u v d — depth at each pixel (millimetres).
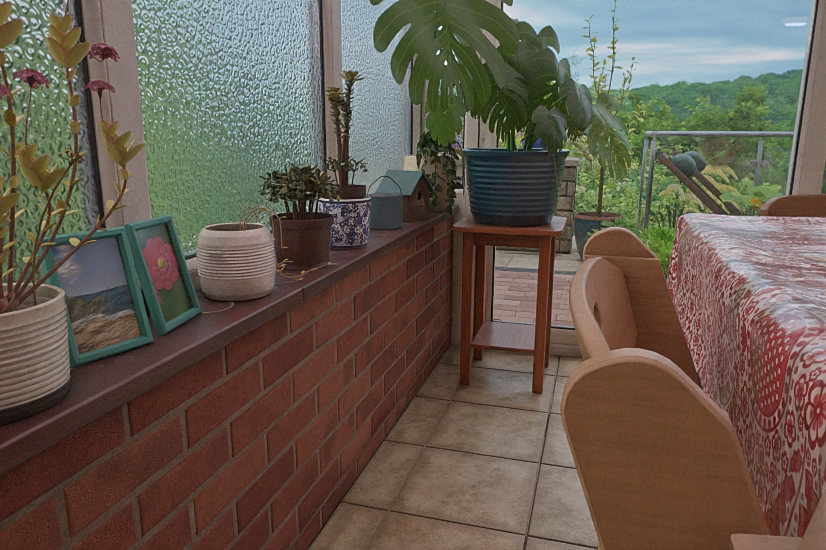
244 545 1112
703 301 818
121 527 808
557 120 1999
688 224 1031
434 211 2278
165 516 892
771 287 582
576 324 423
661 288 692
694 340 854
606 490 320
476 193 2133
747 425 549
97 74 909
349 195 1534
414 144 2495
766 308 542
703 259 827
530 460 1751
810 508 390
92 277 815
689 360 701
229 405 1034
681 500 310
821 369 404
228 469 1045
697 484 306
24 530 663
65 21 703
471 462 1741
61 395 678
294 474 1296
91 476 751
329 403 1450
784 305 528
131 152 763
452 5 1784
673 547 317
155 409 855
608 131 2152
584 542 1403
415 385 2177
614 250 705
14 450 604
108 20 909
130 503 822
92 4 888
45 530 690
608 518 323
